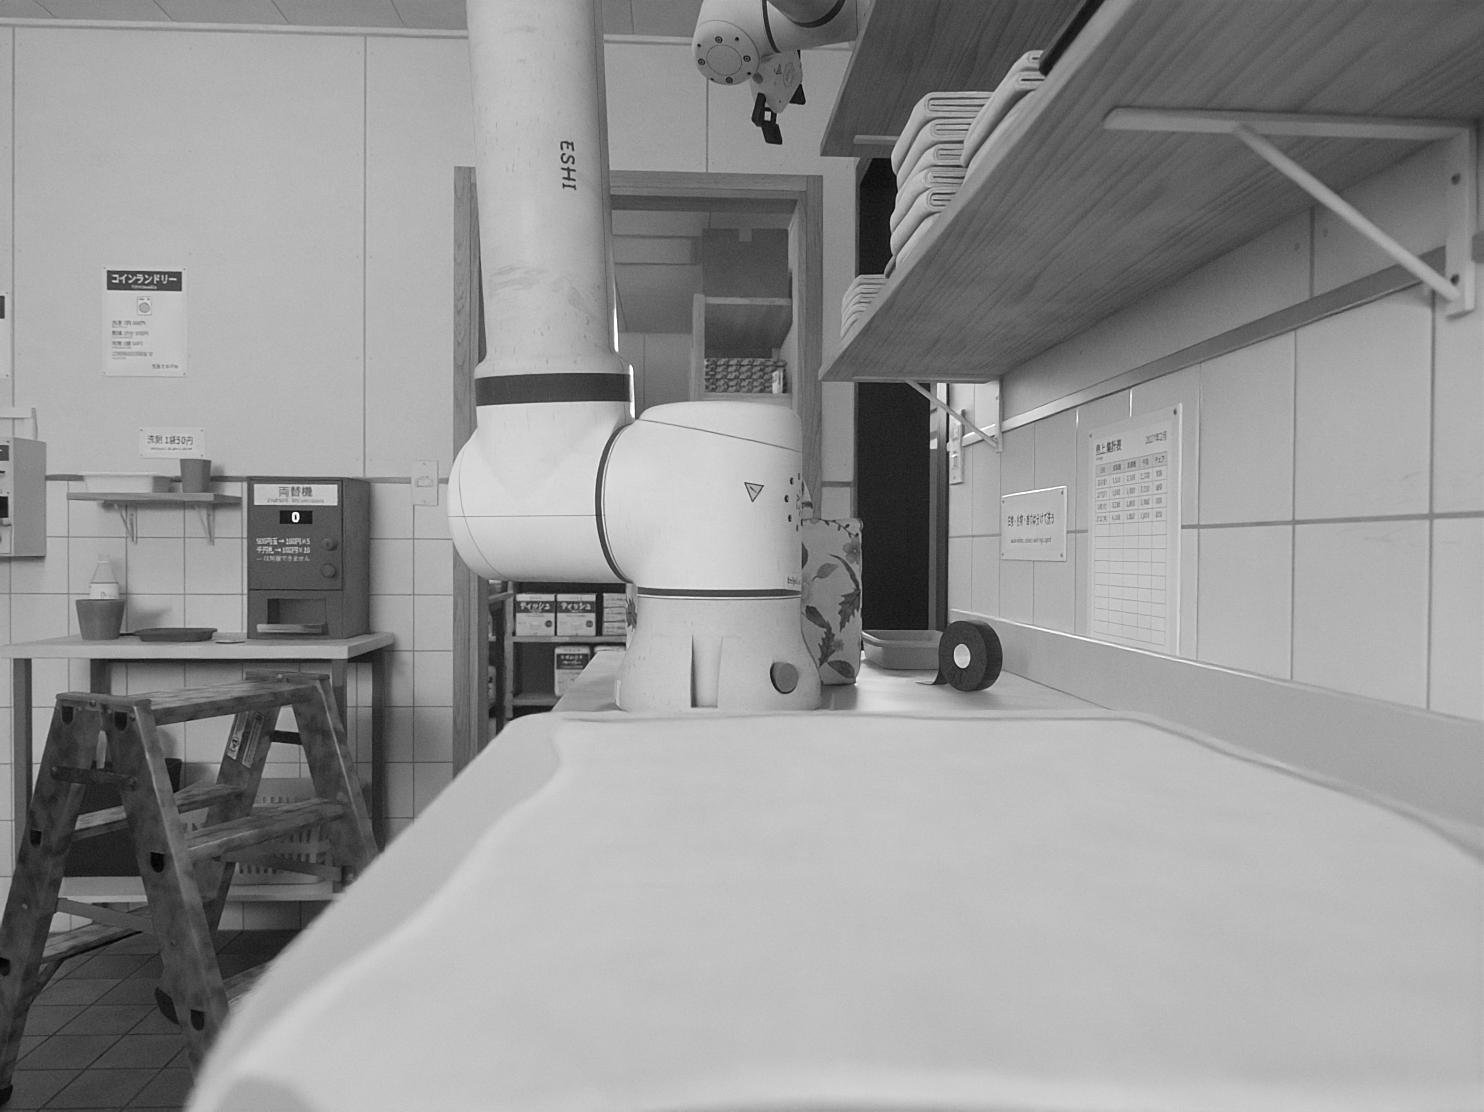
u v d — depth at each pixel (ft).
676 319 20.847
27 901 6.085
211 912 7.292
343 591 8.584
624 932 0.806
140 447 9.162
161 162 9.147
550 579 3.500
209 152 9.169
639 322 21.139
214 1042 5.467
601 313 3.375
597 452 3.279
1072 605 4.160
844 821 1.145
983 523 5.387
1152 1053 0.613
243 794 7.151
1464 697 2.072
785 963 0.746
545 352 3.286
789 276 15.098
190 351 9.186
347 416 9.271
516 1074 0.583
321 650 8.002
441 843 1.061
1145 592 3.473
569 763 1.436
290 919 9.309
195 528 9.212
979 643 4.052
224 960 8.613
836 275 9.497
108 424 9.156
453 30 9.207
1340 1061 0.603
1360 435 2.397
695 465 3.116
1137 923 0.832
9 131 9.071
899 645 4.795
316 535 8.555
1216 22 1.670
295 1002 0.687
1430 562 2.174
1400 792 2.169
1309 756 2.486
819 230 9.462
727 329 14.731
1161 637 3.356
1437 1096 0.564
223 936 9.145
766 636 3.150
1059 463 4.311
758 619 3.142
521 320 3.289
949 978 0.721
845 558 4.258
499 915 0.838
